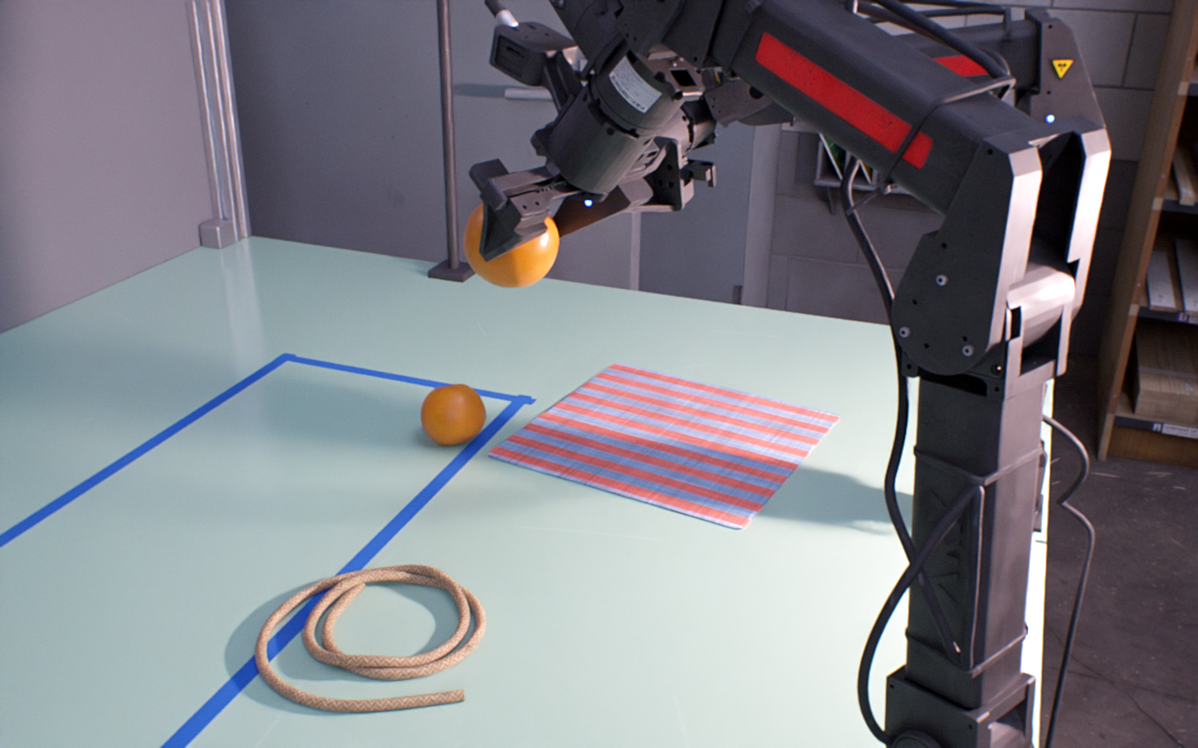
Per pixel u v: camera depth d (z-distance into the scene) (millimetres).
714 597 1050
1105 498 2859
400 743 875
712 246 3542
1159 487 2914
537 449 1295
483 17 1895
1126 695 2197
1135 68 3318
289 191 2153
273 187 2162
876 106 605
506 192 769
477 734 884
